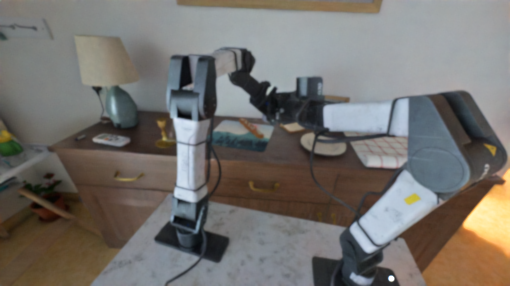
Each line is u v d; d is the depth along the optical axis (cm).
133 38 101.6
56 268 118.2
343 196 85.0
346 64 101.0
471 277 123.9
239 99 113.7
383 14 90.0
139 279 46.0
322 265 49.5
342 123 39.9
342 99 101.5
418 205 29.1
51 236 107.0
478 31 91.2
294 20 93.2
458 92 26.9
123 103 93.7
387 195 33.7
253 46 99.8
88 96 118.8
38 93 120.1
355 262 40.9
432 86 103.5
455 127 23.7
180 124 42.6
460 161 22.6
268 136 96.9
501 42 92.7
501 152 25.1
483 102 105.9
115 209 99.0
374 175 77.4
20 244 130.1
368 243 38.3
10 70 114.4
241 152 83.8
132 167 84.8
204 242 49.0
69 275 115.1
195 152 44.2
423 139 25.5
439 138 23.9
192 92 40.7
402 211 31.8
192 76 44.1
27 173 146.5
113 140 84.4
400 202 31.8
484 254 137.5
